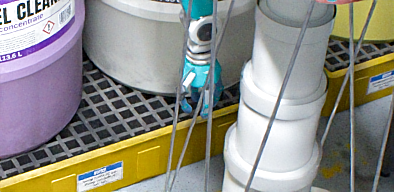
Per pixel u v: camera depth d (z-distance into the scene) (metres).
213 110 2.356
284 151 1.602
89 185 2.283
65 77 2.180
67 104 2.240
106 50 2.361
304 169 1.643
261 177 1.638
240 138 1.647
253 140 1.613
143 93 2.393
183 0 1.765
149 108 2.345
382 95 2.579
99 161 2.246
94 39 2.387
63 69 2.156
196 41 1.835
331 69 2.447
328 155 2.429
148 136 2.276
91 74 2.448
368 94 2.545
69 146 2.281
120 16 2.256
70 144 2.278
